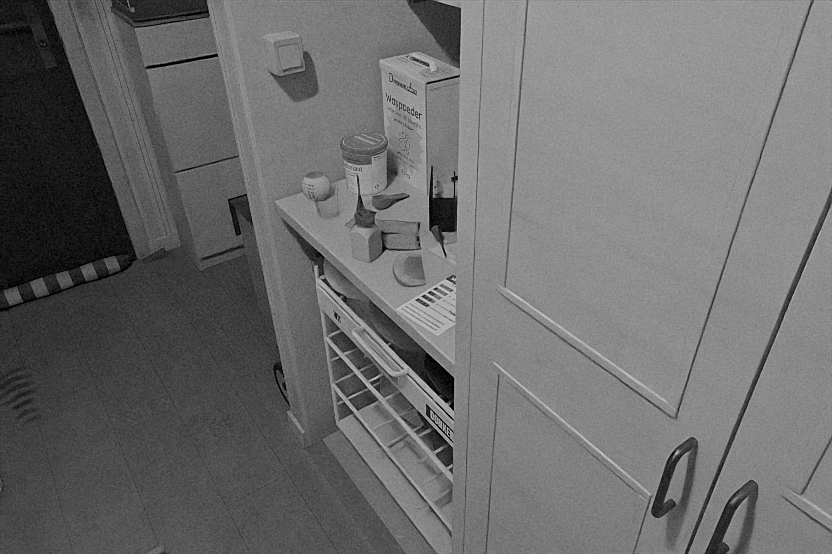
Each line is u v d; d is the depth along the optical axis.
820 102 0.401
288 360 1.784
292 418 1.969
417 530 1.719
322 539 1.704
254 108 1.341
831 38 0.385
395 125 1.469
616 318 0.621
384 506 1.783
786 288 0.464
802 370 0.476
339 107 1.460
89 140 2.529
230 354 2.326
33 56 2.294
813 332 0.459
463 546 1.177
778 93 0.418
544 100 0.598
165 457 1.944
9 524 1.771
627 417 0.660
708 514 0.612
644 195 0.539
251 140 1.371
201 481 1.868
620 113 0.530
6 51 2.243
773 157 0.438
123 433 2.028
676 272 0.540
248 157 1.424
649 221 0.545
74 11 2.302
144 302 2.603
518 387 0.811
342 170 1.548
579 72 0.551
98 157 2.579
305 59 1.357
